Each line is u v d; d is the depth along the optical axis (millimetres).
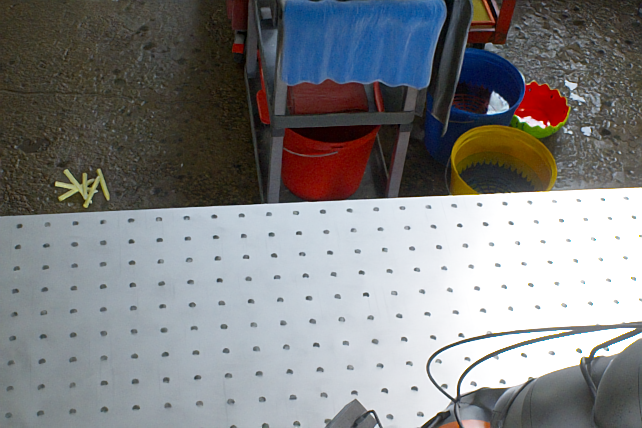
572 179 3228
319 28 2215
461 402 1359
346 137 2981
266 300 1888
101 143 3162
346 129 2964
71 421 1700
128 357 1788
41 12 3534
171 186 3074
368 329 1866
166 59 3427
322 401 1764
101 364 1774
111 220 1977
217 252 1949
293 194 2900
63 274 1888
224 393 1758
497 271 1974
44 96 3273
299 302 1891
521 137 2966
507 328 1892
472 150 2997
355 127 2938
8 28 3469
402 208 2066
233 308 1871
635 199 2125
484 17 3382
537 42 3643
